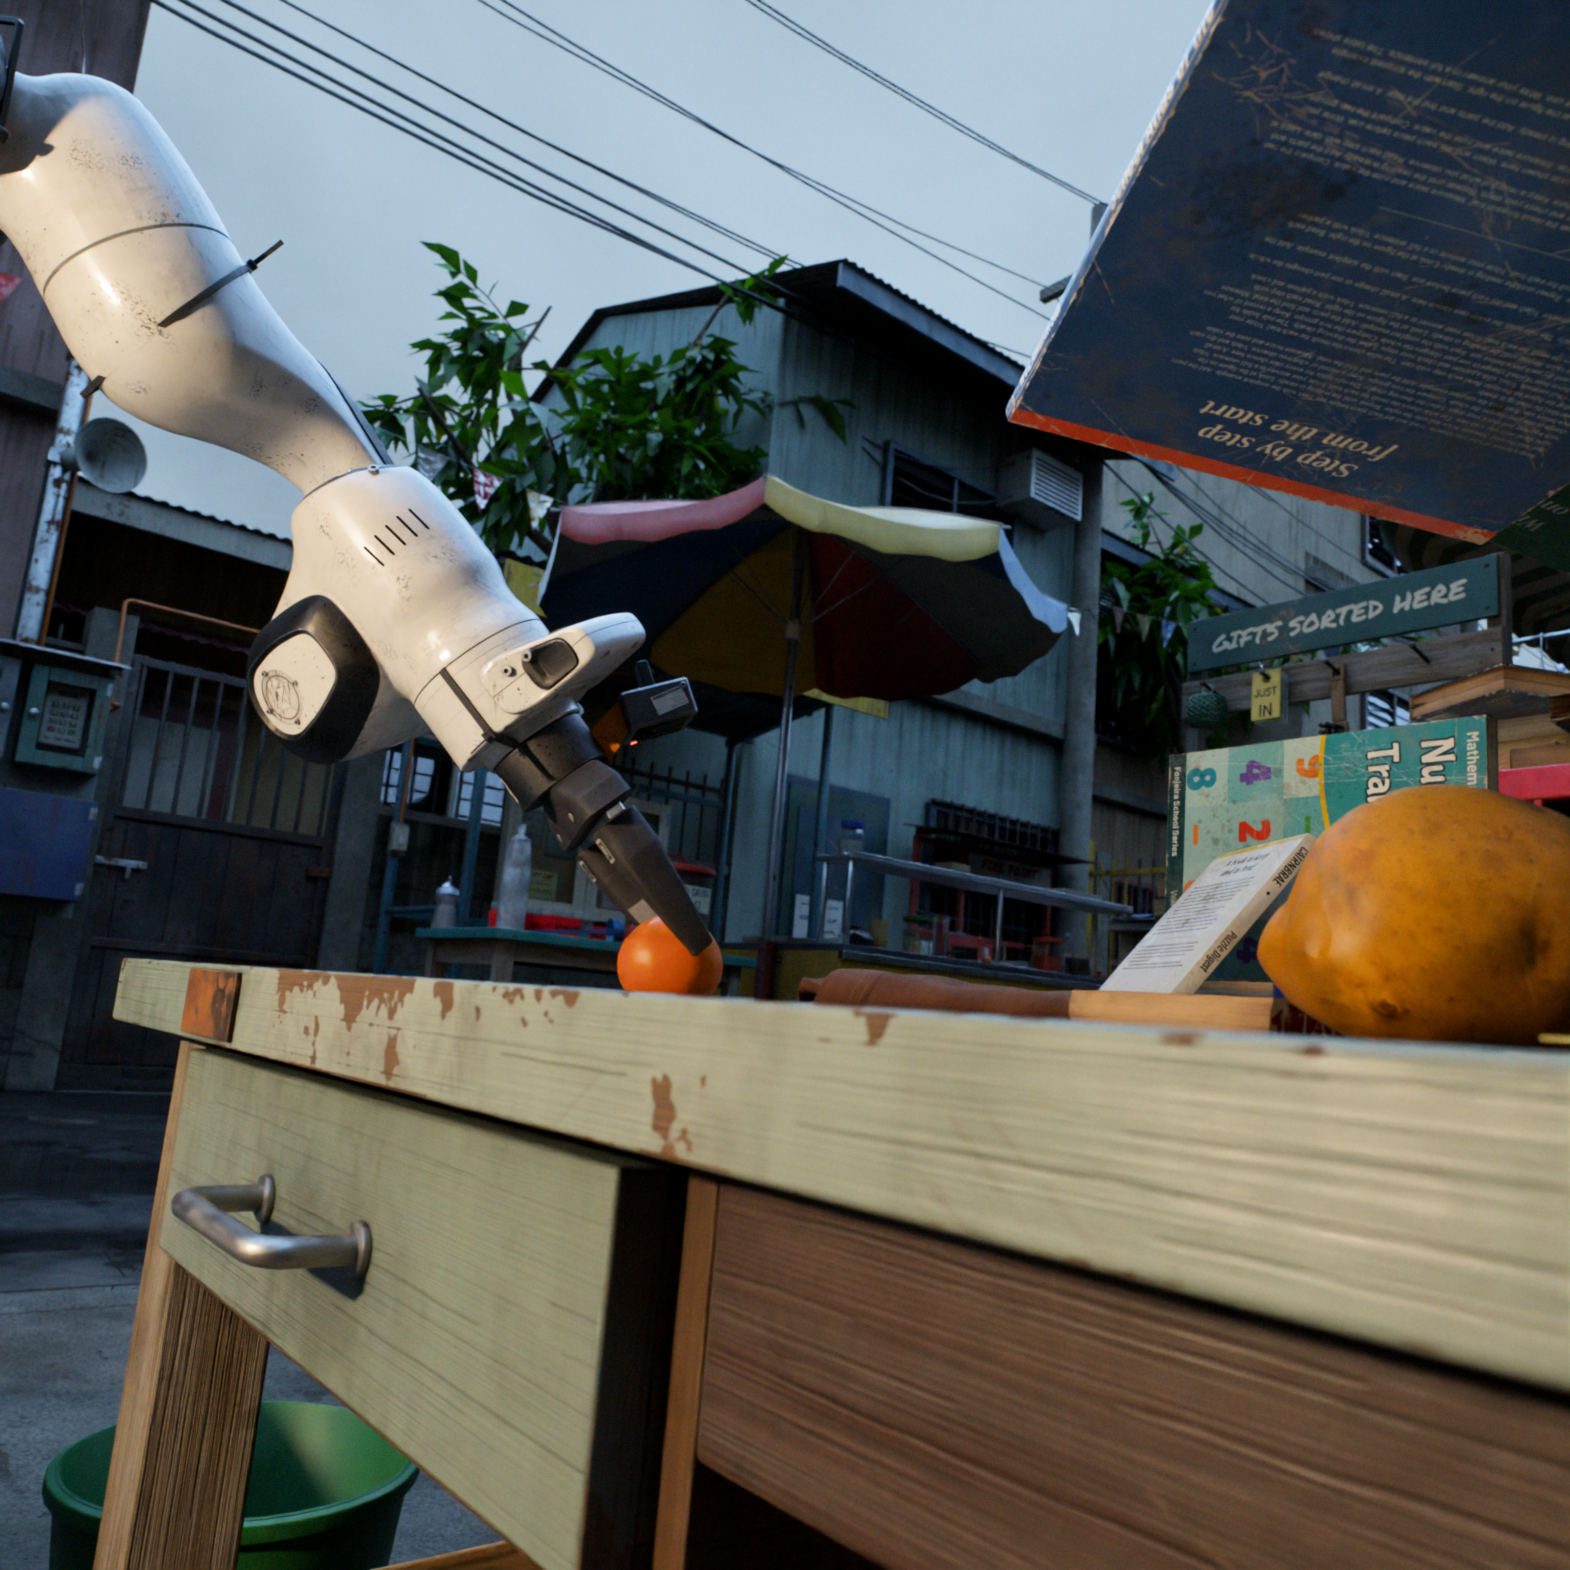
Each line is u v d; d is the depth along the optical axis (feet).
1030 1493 0.679
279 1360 5.883
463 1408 1.067
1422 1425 0.532
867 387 28.108
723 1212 0.930
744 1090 0.762
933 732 28.581
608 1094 0.882
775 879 14.118
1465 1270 0.431
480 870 21.108
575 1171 0.992
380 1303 1.235
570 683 2.173
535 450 23.812
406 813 20.339
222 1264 1.640
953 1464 0.723
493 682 2.166
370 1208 1.295
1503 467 1.603
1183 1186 0.520
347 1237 1.280
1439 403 1.515
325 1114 1.443
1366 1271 0.457
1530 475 1.607
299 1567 2.404
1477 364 1.441
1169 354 1.532
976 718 29.577
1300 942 1.019
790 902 25.170
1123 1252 0.537
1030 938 30.173
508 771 2.251
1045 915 29.701
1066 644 32.058
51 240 2.186
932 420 29.433
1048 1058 0.586
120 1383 5.373
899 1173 0.648
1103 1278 0.666
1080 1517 0.652
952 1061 0.633
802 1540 0.966
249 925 18.828
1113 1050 0.559
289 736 2.338
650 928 2.253
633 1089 0.858
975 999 1.833
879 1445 0.769
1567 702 3.829
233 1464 2.018
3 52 2.093
